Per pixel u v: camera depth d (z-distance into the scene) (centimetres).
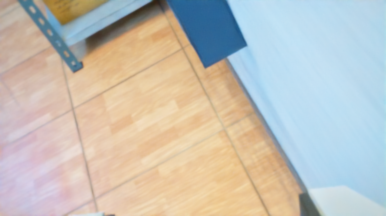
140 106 182.3
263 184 146.0
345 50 29.5
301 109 61.0
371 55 25.5
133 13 216.9
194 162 159.2
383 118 29.4
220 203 147.3
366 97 30.5
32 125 197.2
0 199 179.7
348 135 41.9
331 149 54.9
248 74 115.9
